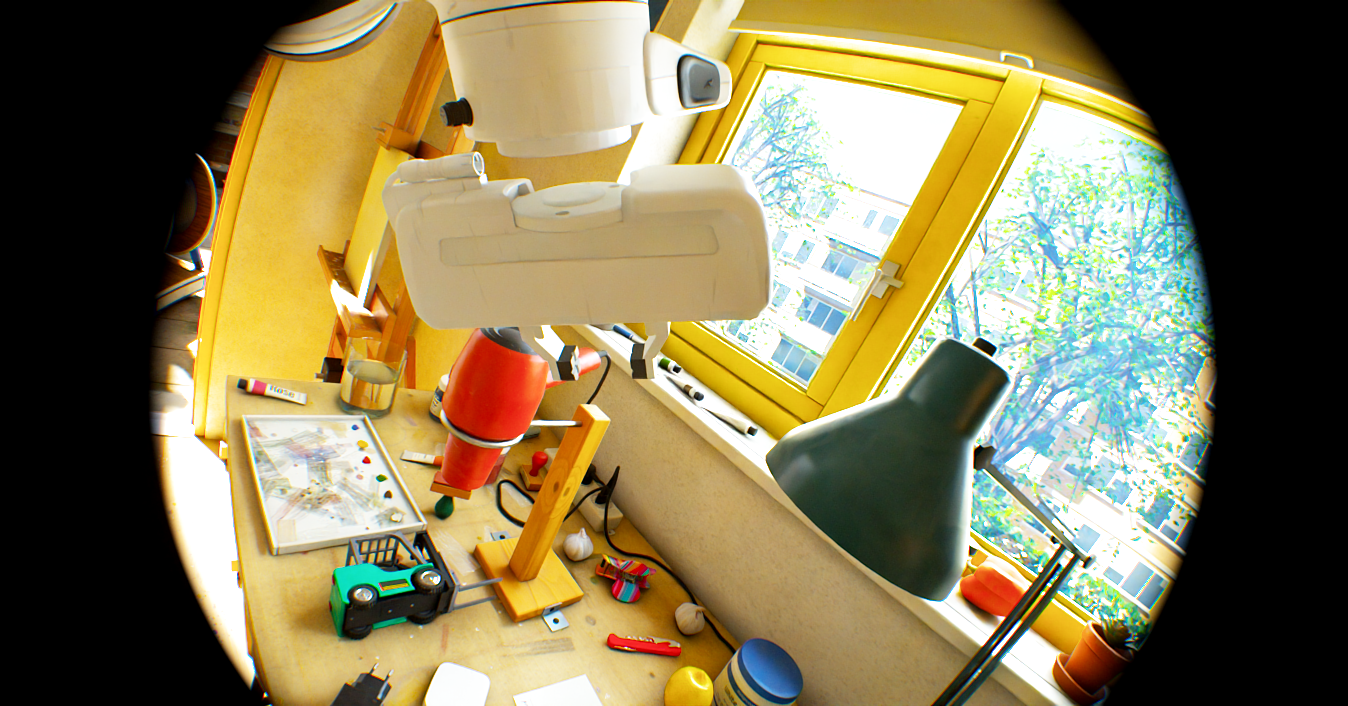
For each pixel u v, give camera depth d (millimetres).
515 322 254
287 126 1186
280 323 1443
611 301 244
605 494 893
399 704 439
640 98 186
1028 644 583
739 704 591
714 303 243
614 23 161
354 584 479
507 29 150
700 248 228
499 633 584
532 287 241
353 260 1230
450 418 450
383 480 714
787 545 754
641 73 182
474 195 216
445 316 252
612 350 994
